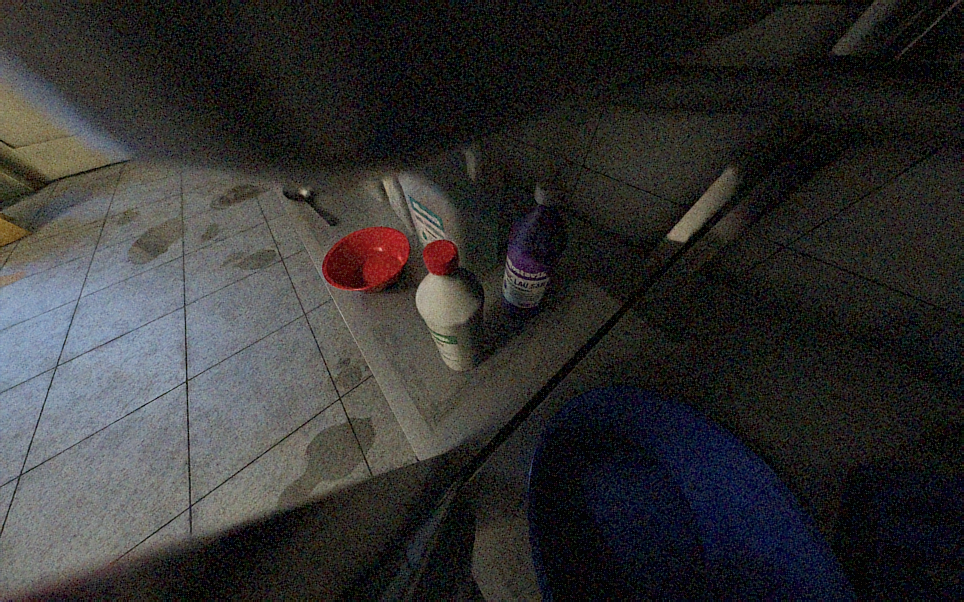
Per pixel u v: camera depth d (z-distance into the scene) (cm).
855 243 31.8
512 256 32.5
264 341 60.6
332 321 62.9
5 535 40.8
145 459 46.3
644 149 44.4
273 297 69.2
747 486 22.7
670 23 7.6
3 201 117.1
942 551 19.3
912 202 27.2
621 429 30.2
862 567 21.8
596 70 7.6
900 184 27.2
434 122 5.1
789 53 28.1
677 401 25.6
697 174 40.5
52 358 61.4
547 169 63.7
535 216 27.6
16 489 44.7
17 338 65.9
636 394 26.3
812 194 32.3
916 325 31.6
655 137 42.1
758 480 22.1
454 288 22.3
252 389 53.3
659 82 26.7
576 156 55.4
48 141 119.7
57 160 124.4
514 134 65.8
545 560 20.0
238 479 43.5
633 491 27.4
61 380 57.5
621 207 53.8
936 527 20.3
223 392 53.3
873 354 36.1
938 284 28.8
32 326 68.2
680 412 25.4
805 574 19.1
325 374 54.3
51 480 45.2
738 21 12.7
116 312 69.4
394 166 6.3
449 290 22.2
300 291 70.0
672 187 44.2
